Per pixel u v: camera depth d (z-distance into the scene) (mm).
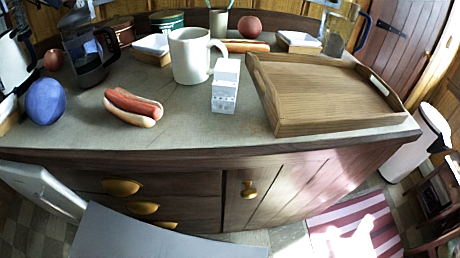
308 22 597
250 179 348
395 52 724
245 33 505
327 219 976
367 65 792
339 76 409
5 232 443
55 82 230
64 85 331
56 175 281
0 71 205
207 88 336
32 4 304
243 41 441
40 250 537
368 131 289
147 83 339
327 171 384
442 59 731
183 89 330
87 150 217
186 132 259
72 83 337
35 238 575
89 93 310
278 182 381
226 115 289
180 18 448
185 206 439
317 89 351
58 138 222
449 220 577
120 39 425
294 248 859
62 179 296
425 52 704
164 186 335
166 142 243
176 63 303
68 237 695
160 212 474
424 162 1162
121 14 498
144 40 401
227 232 831
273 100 260
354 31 642
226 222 631
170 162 231
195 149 239
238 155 239
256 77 338
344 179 462
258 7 566
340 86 373
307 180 403
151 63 387
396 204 1009
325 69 425
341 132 281
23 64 283
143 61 399
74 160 207
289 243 882
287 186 410
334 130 273
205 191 370
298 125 246
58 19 414
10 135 200
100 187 328
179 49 279
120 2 463
